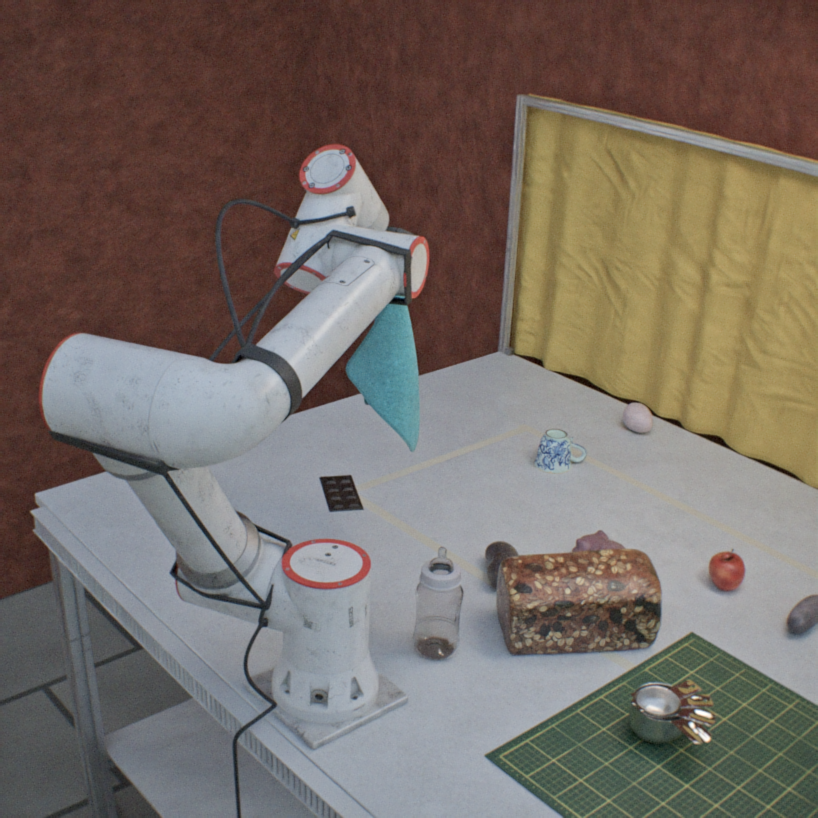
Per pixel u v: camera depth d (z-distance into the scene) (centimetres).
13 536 307.5
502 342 269.4
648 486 210.4
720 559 176.7
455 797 133.2
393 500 202.2
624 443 227.3
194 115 300.8
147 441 107.6
